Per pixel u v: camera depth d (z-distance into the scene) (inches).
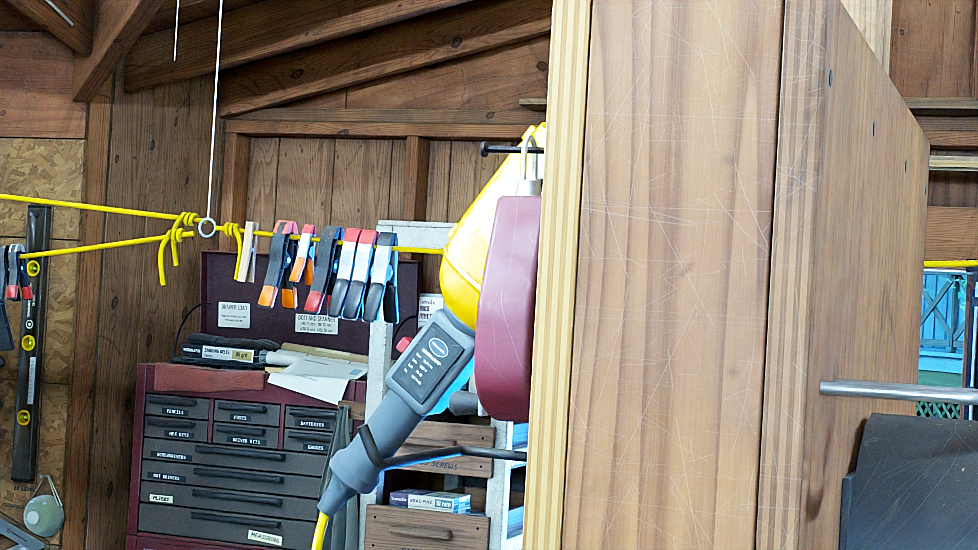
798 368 26.46
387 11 151.05
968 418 151.90
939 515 31.29
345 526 143.58
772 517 26.52
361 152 178.71
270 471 164.70
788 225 26.61
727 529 26.77
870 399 35.88
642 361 27.40
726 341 26.90
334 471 47.61
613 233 27.68
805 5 26.65
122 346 163.14
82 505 157.73
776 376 26.58
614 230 27.67
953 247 152.34
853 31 29.87
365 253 101.15
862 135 32.02
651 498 27.26
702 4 27.27
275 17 155.28
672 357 27.22
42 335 155.62
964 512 31.19
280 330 169.61
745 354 26.78
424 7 149.71
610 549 27.48
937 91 156.81
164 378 159.06
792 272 26.55
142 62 160.45
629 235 27.57
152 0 127.20
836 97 28.08
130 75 160.89
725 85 27.08
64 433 154.58
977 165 144.67
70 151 155.57
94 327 158.21
